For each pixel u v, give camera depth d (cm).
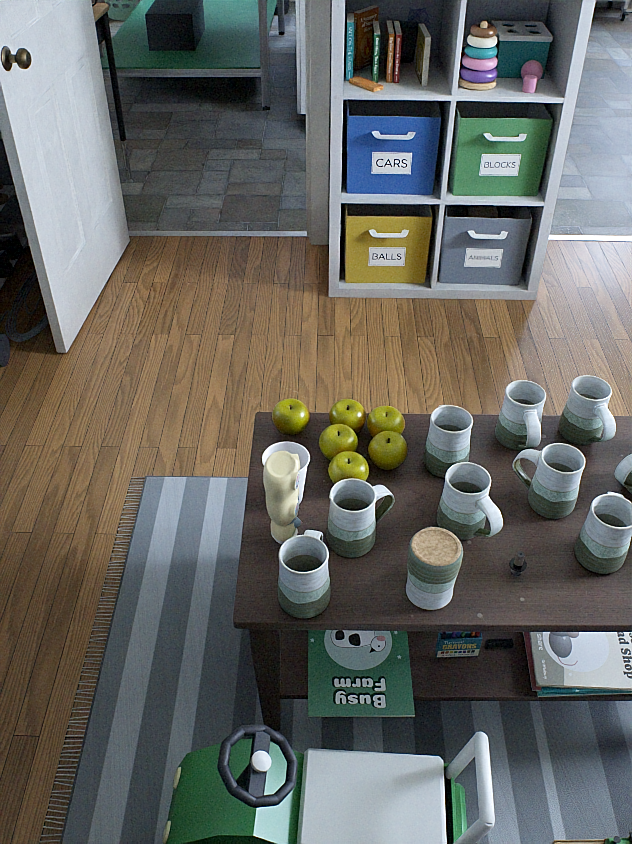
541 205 269.4
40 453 233.5
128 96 451.5
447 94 246.3
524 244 282.7
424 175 266.6
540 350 271.1
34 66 226.7
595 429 166.8
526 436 165.4
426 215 288.9
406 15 266.7
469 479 150.5
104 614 191.7
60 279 258.1
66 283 263.3
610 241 327.3
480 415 176.9
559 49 249.9
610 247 323.6
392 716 156.9
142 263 313.3
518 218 296.5
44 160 239.1
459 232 280.7
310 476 162.9
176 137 406.4
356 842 131.2
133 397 252.5
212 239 327.3
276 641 144.9
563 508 151.9
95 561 204.0
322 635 170.4
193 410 247.8
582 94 456.2
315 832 132.4
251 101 444.2
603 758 164.5
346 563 146.4
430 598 136.6
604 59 505.4
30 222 235.7
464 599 140.5
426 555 132.1
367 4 264.6
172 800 146.2
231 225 336.1
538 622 136.8
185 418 245.1
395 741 167.7
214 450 234.6
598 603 139.7
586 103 445.4
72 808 156.7
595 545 140.7
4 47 207.4
